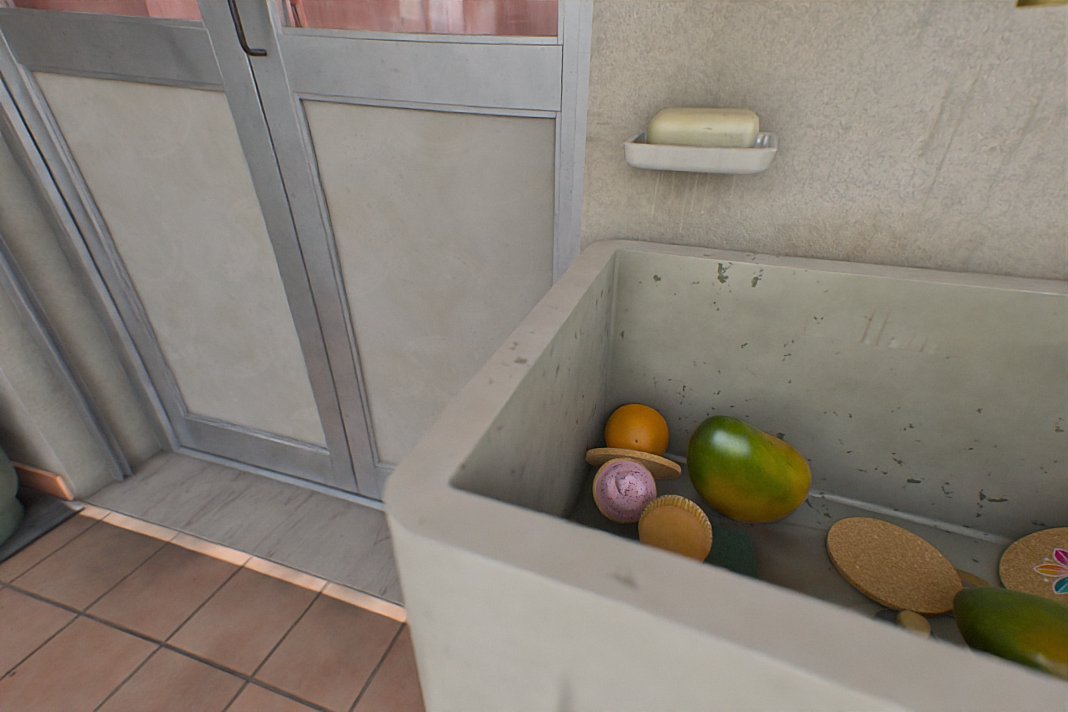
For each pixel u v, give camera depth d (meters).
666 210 0.547
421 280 0.992
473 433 0.286
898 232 0.490
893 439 0.537
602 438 0.660
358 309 1.084
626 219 0.566
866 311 0.489
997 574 0.515
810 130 0.475
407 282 1.006
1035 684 0.184
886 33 0.431
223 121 0.975
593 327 0.504
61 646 1.080
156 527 1.313
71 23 0.970
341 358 1.150
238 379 1.335
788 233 0.519
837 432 0.553
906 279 0.467
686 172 0.524
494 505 0.242
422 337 1.060
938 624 0.472
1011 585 0.496
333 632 1.081
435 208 0.907
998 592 0.419
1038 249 0.464
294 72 0.864
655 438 0.569
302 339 1.163
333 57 0.829
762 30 0.454
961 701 0.178
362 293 1.059
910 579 0.497
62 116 1.103
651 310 0.560
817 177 0.489
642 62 0.494
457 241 0.923
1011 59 0.417
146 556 1.245
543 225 0.852
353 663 1.030
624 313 0.572
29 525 1.314
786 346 0.529
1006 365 0.474
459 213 0.895
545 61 0.724
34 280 1.217
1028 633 0.390
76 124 1.101
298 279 1.080
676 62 0.485
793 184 0.498
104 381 1.378
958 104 0.437
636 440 0.569
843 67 0.448
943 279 0.465
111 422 1.412
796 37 0.449
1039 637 0.386
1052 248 0.461
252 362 1.284
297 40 0.837
